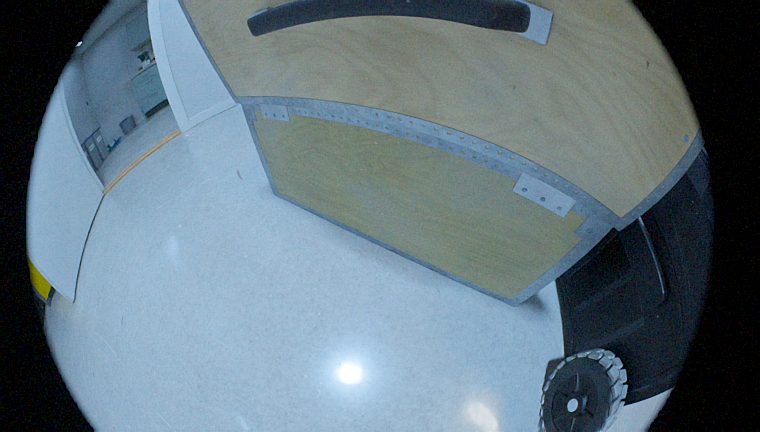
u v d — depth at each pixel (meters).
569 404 0.133
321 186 0.376
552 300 0.323
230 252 0.404
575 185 0.133
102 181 0.776
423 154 0.226
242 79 0.236
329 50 0.152
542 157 0.139
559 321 0.292
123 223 0.460
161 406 0.160
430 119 0.178
